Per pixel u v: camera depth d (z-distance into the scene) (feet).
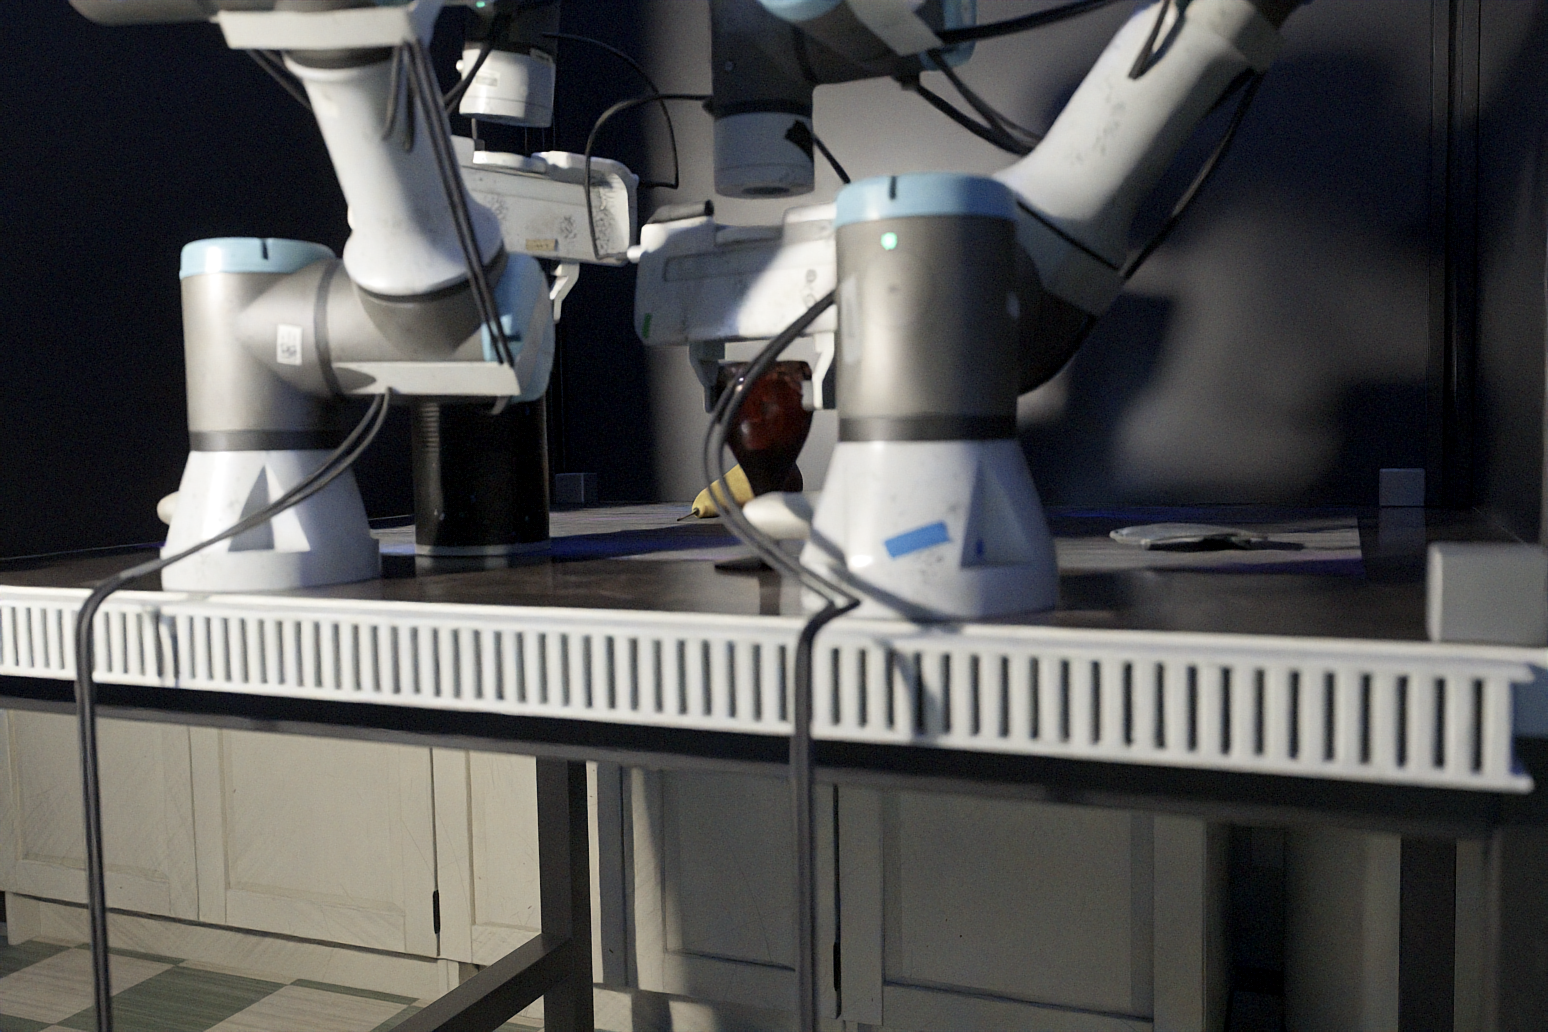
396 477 4.763
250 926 6.774
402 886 6.438
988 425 2.087
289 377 2.619
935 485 2.046
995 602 2.032
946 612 2.017
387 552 3.338
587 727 2.249
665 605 2.235
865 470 2.096
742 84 2.661
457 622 2.173
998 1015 5.351
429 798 6.307
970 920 5.380
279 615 2.317
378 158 2.298
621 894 5.957
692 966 5.850
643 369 5.424
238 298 2.585
